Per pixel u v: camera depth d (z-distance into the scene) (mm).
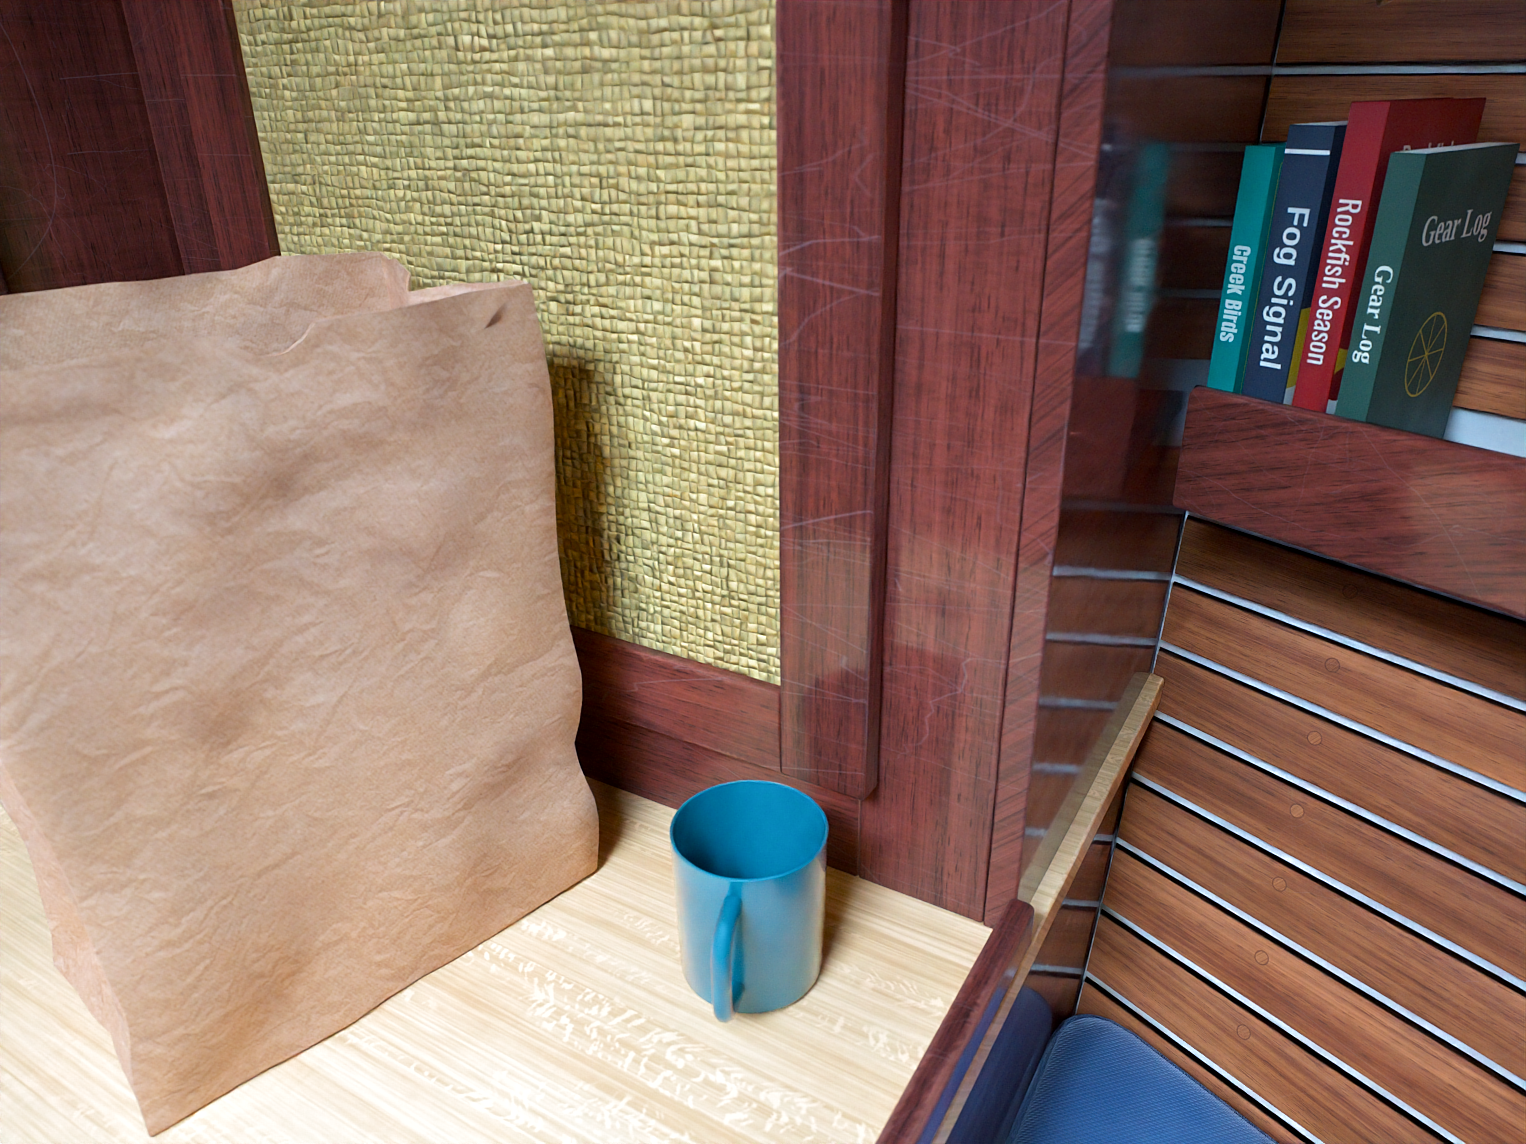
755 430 558
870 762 599
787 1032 550
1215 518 667
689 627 633
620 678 668
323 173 648
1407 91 713
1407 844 734
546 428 540
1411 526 574
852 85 457
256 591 456
